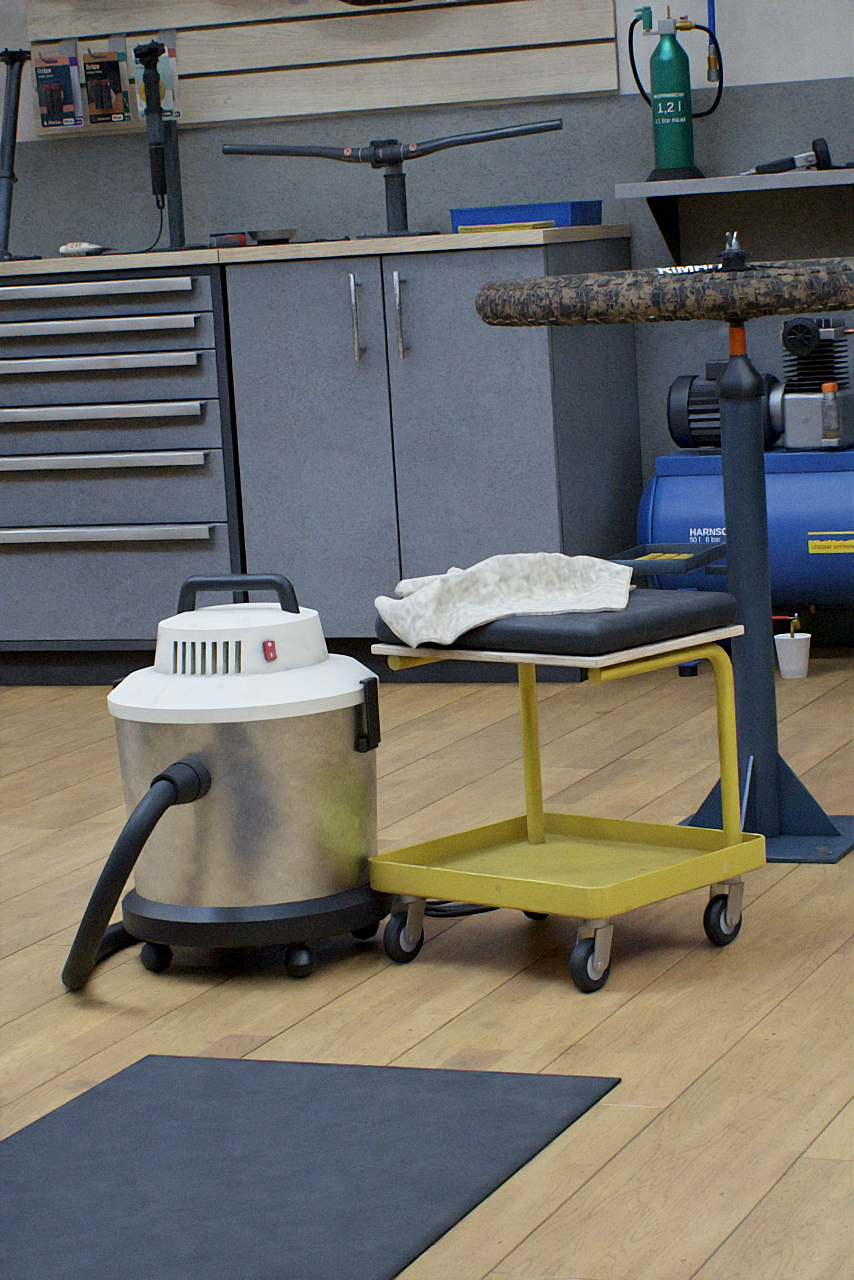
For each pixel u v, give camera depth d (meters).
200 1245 2.804
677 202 6.340
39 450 6.392
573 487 6.060
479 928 4.018
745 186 6.031
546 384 5.953
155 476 6.299
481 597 3.754
